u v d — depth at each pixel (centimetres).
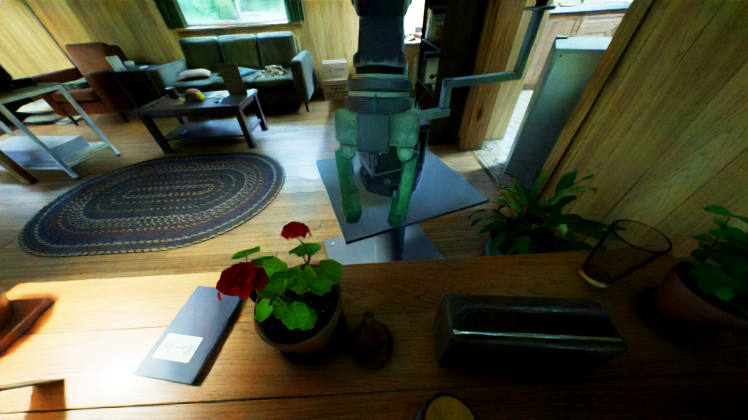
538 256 60.2
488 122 199.9
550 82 122.6
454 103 203.3
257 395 41.4
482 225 145.9
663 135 70.7
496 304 33.7
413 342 46.5
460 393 40.2
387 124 20.7
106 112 305.7
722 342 44.0
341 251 134.2
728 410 37.0
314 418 38.7
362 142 21.7
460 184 83.3
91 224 163.5
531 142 143.6
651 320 46.6
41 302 54.8
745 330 45.3
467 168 194.8
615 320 47.8
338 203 78.6
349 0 304.5
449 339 35.3
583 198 98.1
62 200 187.2
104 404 41.5
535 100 130.2
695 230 65.0
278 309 34.5
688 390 39.1
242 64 320.4
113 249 144.9
